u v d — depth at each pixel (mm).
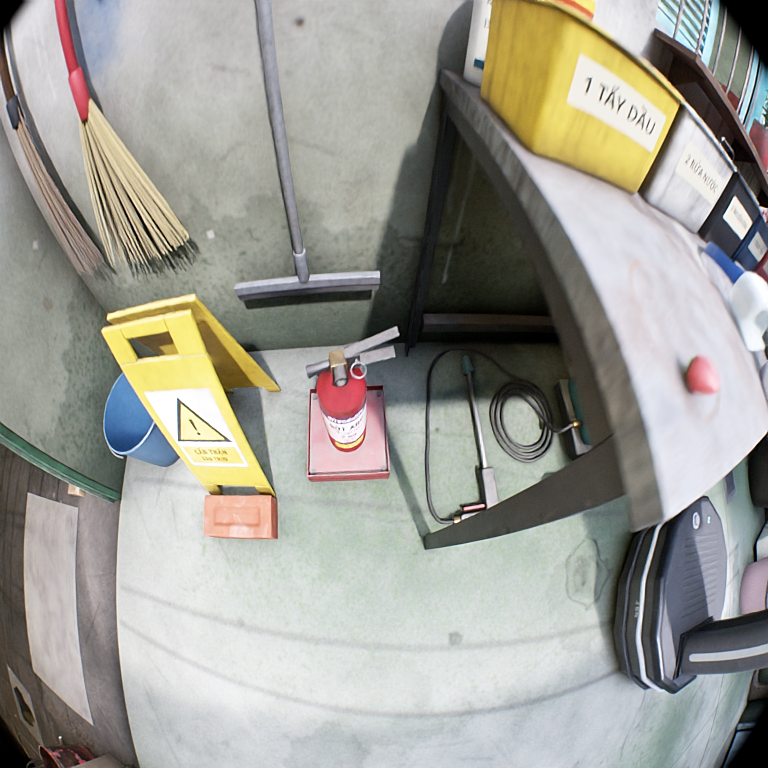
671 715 347
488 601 703
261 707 560
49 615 499
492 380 981
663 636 386
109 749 324
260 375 776
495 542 771
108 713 412
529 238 238
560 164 220
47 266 429
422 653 649
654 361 128
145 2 155
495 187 289
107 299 684
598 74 129
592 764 383
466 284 815
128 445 731
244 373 750
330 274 709
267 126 435
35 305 402
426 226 626
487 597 708
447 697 591
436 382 973
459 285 818
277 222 617
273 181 533
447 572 741
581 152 201
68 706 335
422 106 428
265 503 745
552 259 194
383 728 554
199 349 437
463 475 852
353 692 600
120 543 704
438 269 768
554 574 721
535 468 858
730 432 107
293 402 934
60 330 513
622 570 697
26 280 355
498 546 766
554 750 458
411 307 887
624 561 709
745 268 230
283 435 890
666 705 389
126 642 567
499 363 1009
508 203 266
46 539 633
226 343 566
